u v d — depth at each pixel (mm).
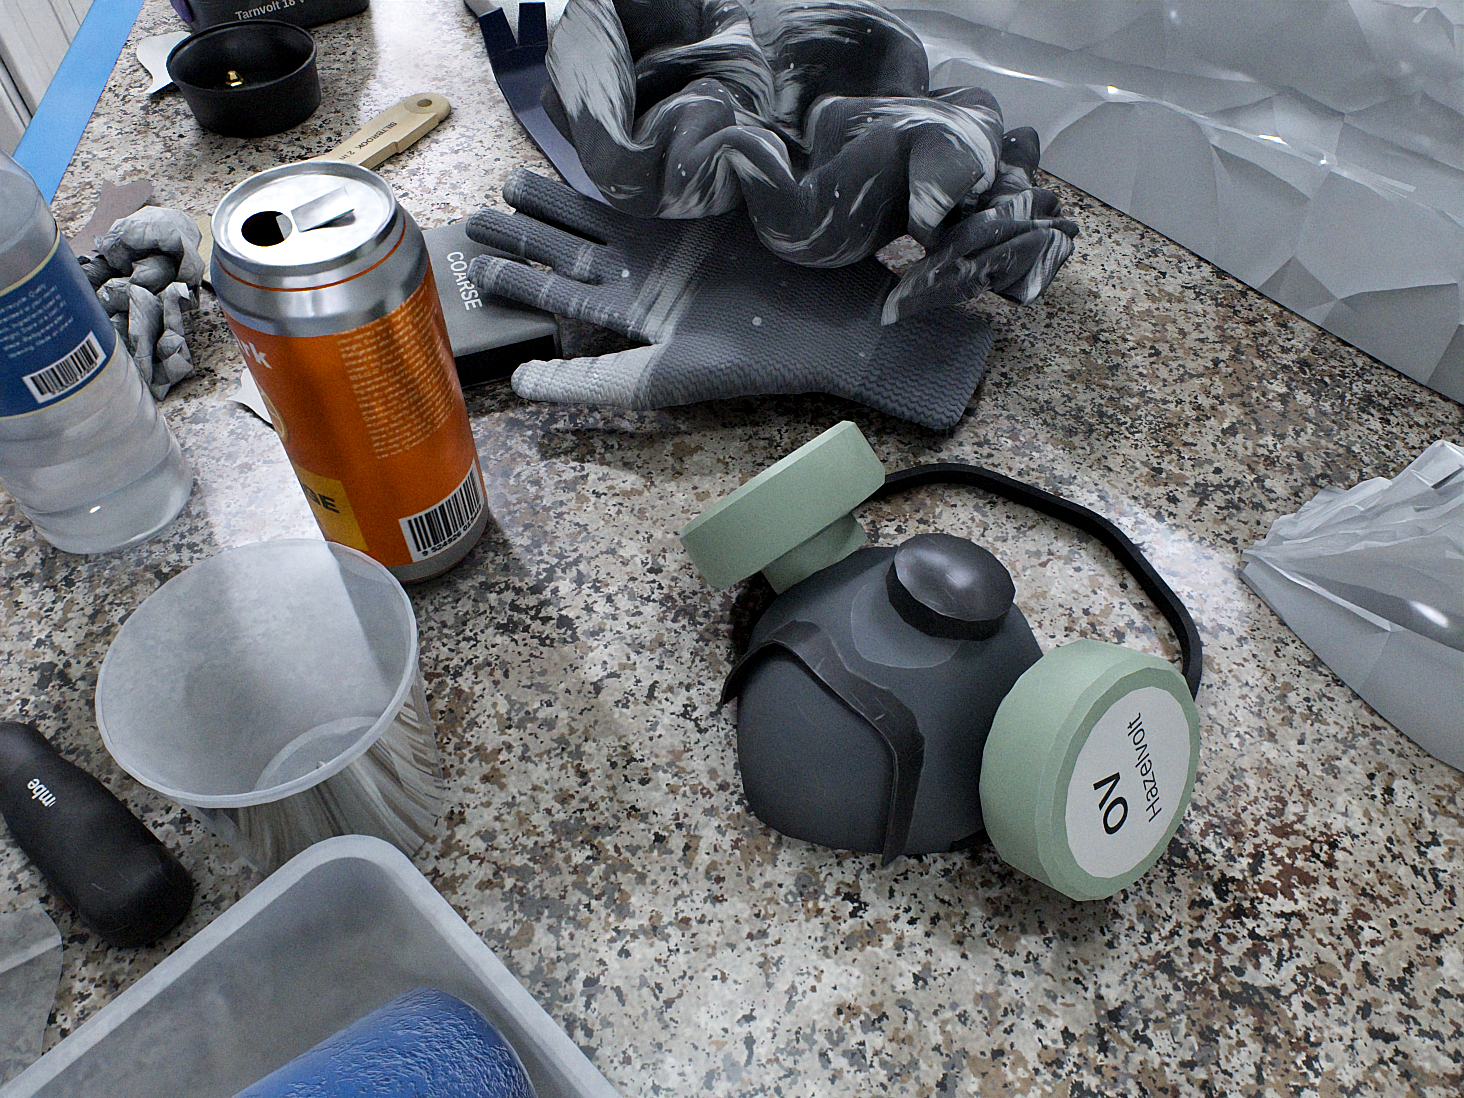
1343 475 482
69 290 373
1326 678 417
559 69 479
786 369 471
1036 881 366
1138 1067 330
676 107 457
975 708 346
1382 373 524
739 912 358
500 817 377
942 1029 336
